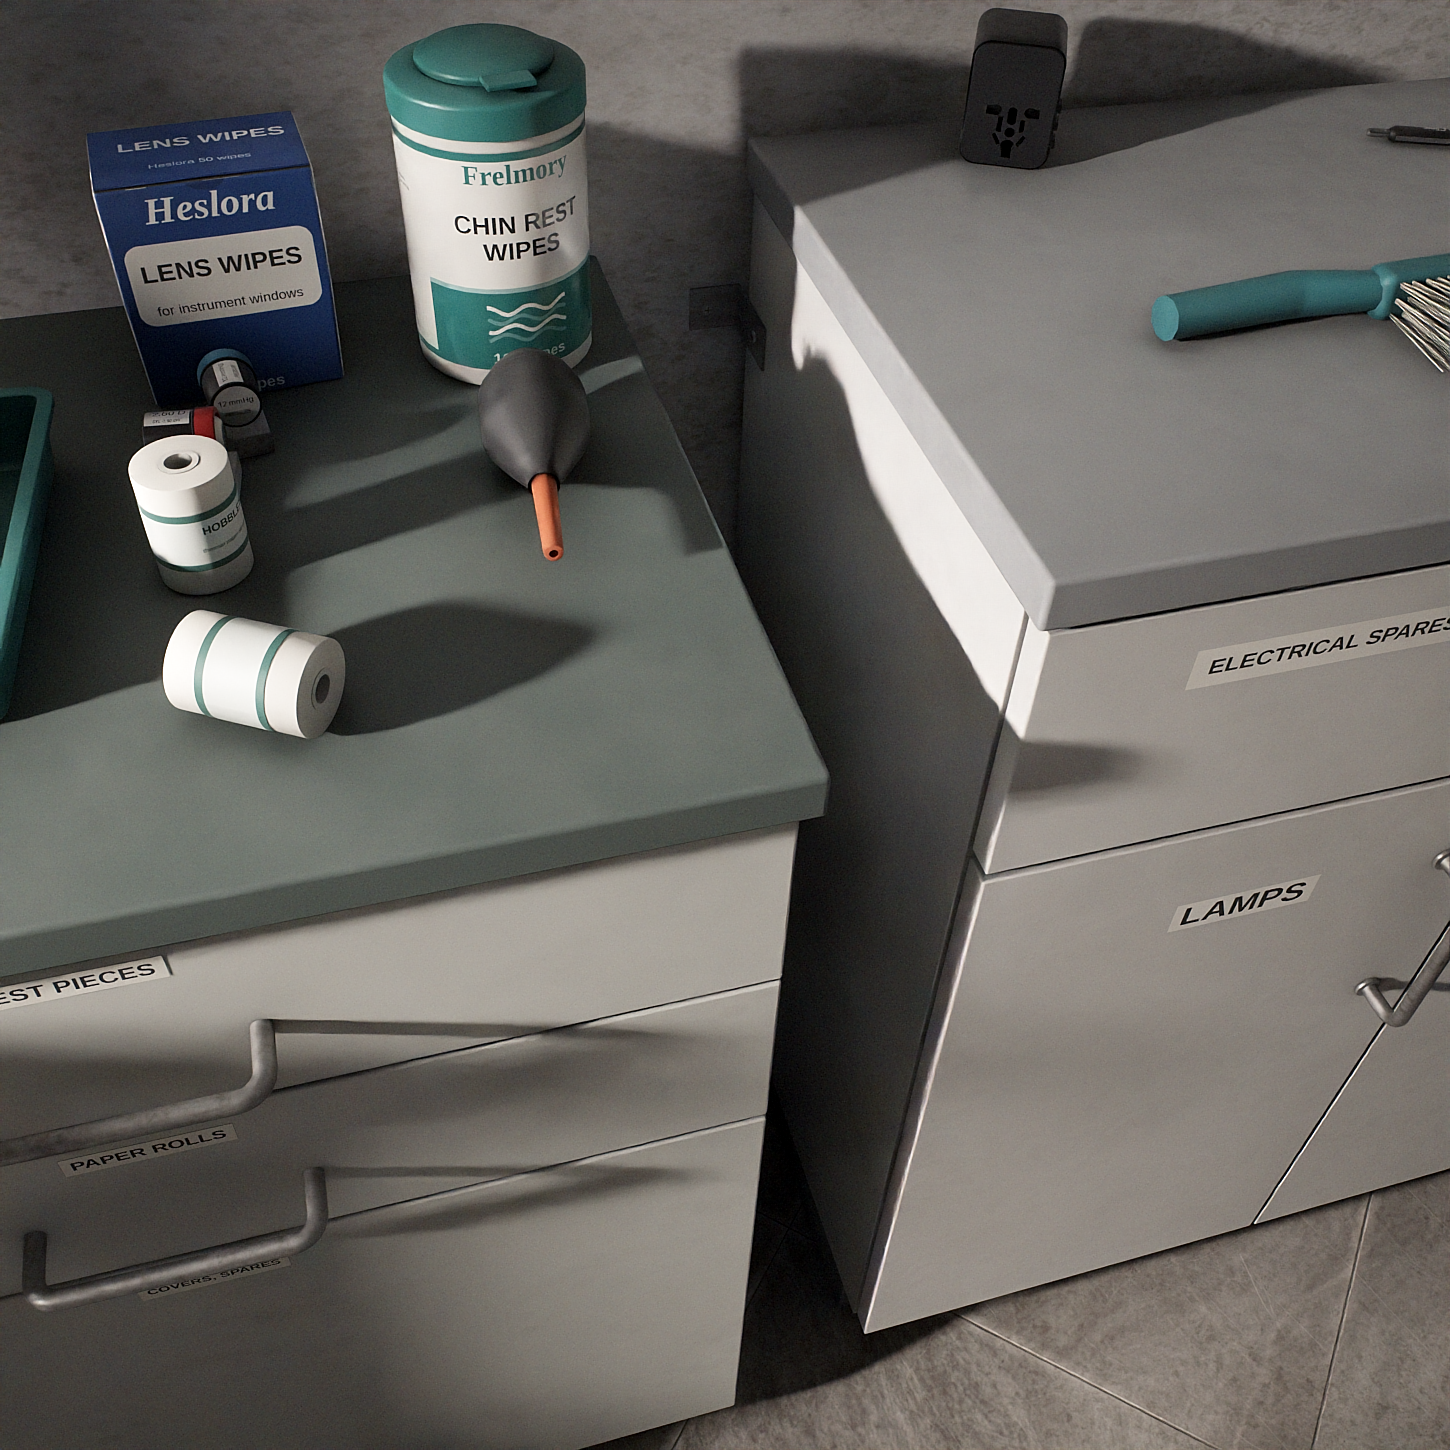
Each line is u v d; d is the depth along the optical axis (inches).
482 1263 32.08
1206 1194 43.74
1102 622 23.78
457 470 28.01
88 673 23.74
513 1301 33.90
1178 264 29.92
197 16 29.29
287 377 29.60
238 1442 35.25
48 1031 22.46
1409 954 35.82
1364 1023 38.02
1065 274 29.46
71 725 22.91
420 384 30.09
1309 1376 47.21
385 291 32.73
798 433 34.43
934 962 31.53
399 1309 32.56
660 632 24.90
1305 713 27.13
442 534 26.60
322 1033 24.45
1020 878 28.40
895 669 30.70
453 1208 29.96
